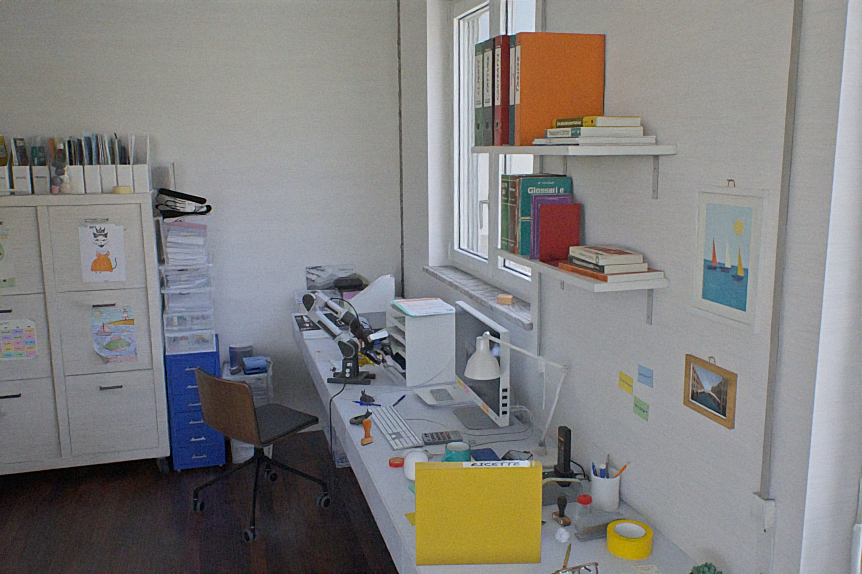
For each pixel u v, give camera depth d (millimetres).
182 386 4192
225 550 3449
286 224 4635
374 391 3281
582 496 2149
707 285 1805
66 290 3901
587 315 2417
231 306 4624
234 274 4597
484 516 1895
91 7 4141
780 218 1537
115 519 3745
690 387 1894
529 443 2696
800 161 1507
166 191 4053
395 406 3090
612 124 1901
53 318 3899
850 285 1484
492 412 2741
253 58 4420
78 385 3996
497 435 2773
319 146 4612
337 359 3750
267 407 3974
